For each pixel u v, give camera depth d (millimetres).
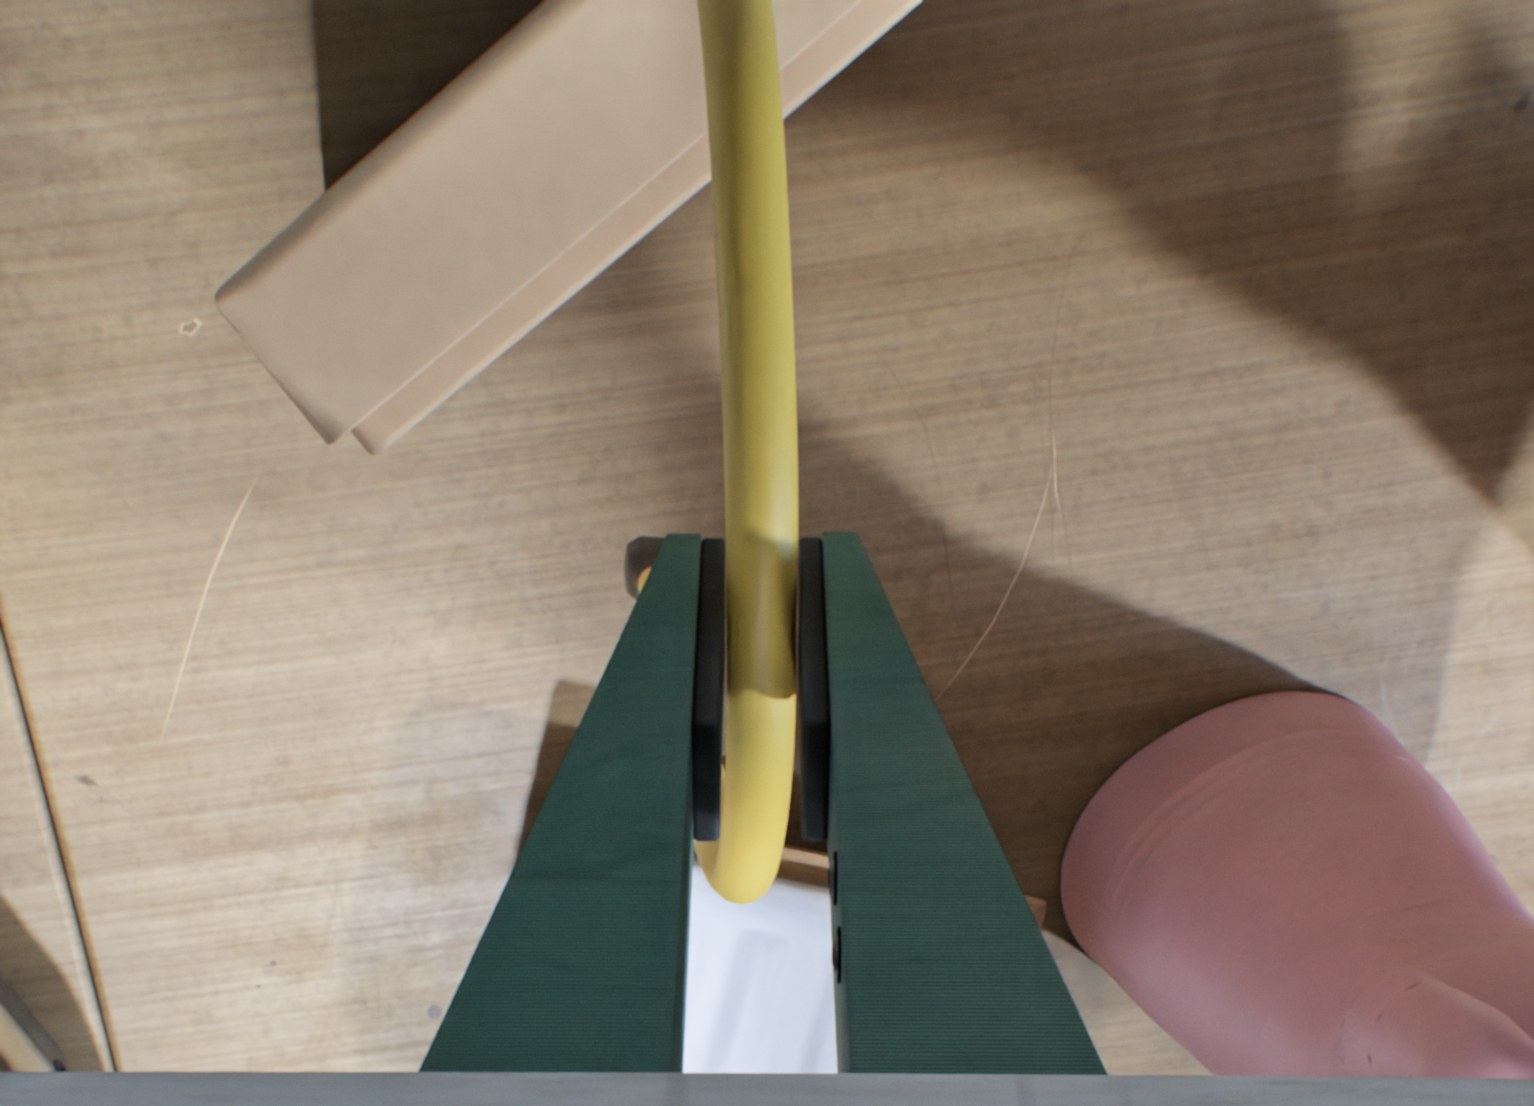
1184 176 520
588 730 160
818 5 314
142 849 564
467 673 552
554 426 531
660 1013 131
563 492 537
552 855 146
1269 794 520
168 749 554
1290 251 528
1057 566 552
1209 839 520
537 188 320
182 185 506
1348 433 545
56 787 556
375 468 532
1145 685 565
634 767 156
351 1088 101
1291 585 558
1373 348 537
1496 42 514
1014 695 564
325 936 576
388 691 552
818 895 528
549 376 526
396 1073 101
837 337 527
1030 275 525
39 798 558
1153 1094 99
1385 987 391
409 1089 100
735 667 185
